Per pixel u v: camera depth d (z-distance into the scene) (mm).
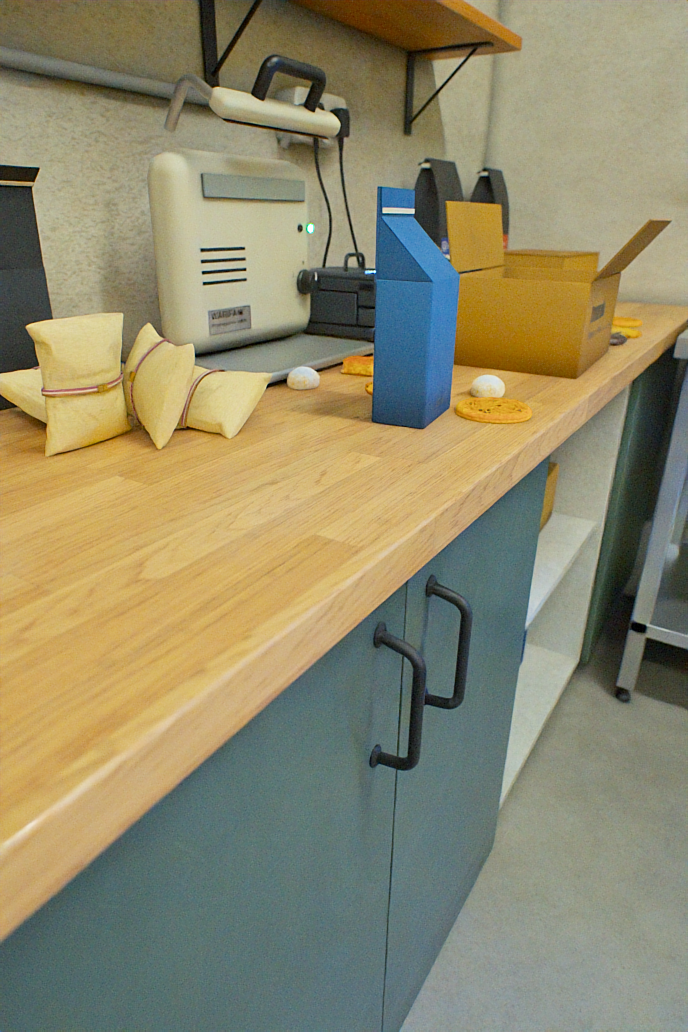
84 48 853
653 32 1624
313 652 398
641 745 1537
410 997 907
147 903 358
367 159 1433
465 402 787
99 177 912
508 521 774
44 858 255
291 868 499
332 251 1403
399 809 681
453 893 983
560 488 1508
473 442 676
